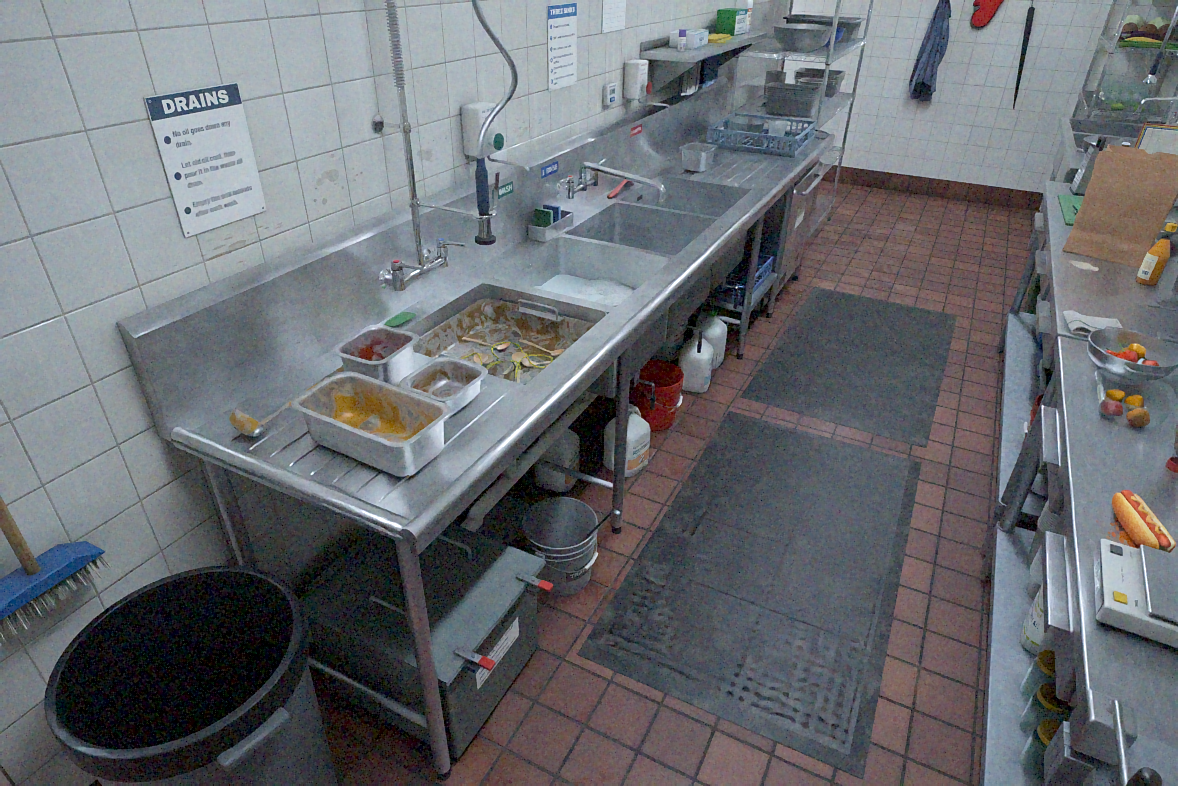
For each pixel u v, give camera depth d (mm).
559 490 2807
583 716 2002
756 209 2958
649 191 3400
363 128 1891
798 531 2638
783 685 2086
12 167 1217
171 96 1419
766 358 3759
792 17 4973
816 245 5206
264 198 1676
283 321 1761
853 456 3033
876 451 3077
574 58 2738
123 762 1201
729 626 2263
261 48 1570
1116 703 924
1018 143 5832
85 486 1472
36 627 1457
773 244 3988
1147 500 1438
